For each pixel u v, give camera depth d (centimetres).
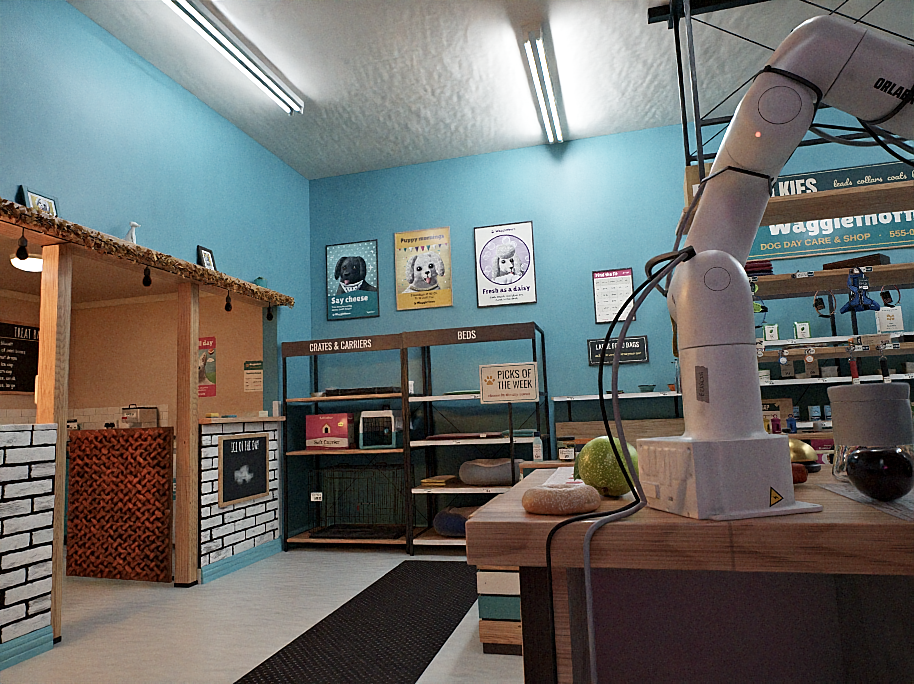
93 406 633.2
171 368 612.9
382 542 475.1
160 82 400.0
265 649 283.9
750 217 77.6
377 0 342.0
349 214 578.1
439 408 536.4
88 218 336.7
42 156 311.5
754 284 284.4
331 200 584.6
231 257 462.3
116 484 420.3
